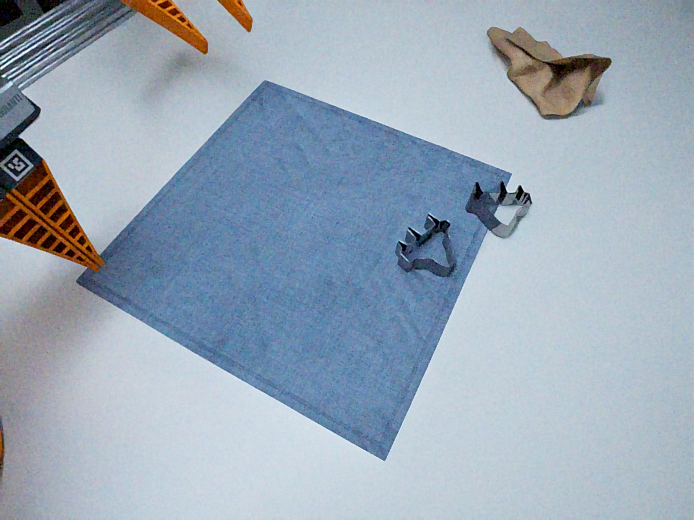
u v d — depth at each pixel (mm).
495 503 379
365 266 496
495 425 412
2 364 438
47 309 469
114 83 652
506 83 654
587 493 383
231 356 443
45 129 604
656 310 471
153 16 472
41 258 501
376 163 572
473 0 764
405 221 526
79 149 585
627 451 400
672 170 571
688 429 409
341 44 699
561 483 387
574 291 482
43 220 375
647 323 463
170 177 561
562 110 613
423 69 668
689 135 603
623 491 383
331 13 742
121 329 458
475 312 469
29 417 413
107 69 668
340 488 385
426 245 510
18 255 502
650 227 525
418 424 412
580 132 604
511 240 515
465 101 633
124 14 728
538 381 433
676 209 539
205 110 622
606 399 424
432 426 411
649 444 403
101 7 727
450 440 405
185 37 477
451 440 405
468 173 564
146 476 389
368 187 552
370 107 626
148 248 507
